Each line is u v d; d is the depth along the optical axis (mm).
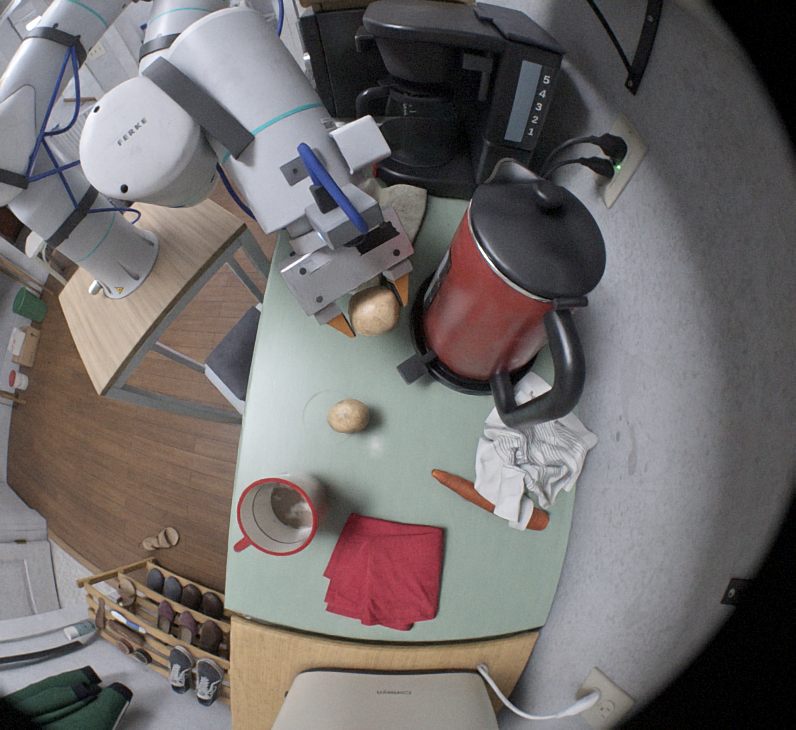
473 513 302
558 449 282
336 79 504
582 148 301
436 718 112
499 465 312
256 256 604
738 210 63
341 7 359
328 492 337
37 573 899
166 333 1511
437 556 274
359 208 165
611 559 171
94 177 166
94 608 574
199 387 1370
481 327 240
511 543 275
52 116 1608
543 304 178
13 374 1502
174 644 525
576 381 158
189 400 1355
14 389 1628
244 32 155
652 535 127
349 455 356
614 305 275
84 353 491
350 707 150
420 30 219
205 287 1568
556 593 240
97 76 1288
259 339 431
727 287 92
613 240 269
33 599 738
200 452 1256
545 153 421
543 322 189
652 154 163
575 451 261
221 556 1065
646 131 160
